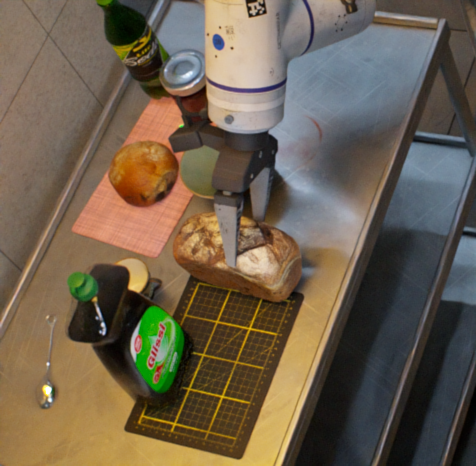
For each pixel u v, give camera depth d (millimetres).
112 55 2022
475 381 2332
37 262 1822
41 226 1918
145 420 1658
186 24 2010
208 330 1708
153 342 1592
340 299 1675
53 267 1819
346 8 1601
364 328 2042
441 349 2364
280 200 1797
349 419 1965
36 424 1692
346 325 2052
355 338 2036
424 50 1883
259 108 1535
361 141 1821
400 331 2026
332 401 1987
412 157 2194
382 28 1922
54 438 1676
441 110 2897
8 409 1713
